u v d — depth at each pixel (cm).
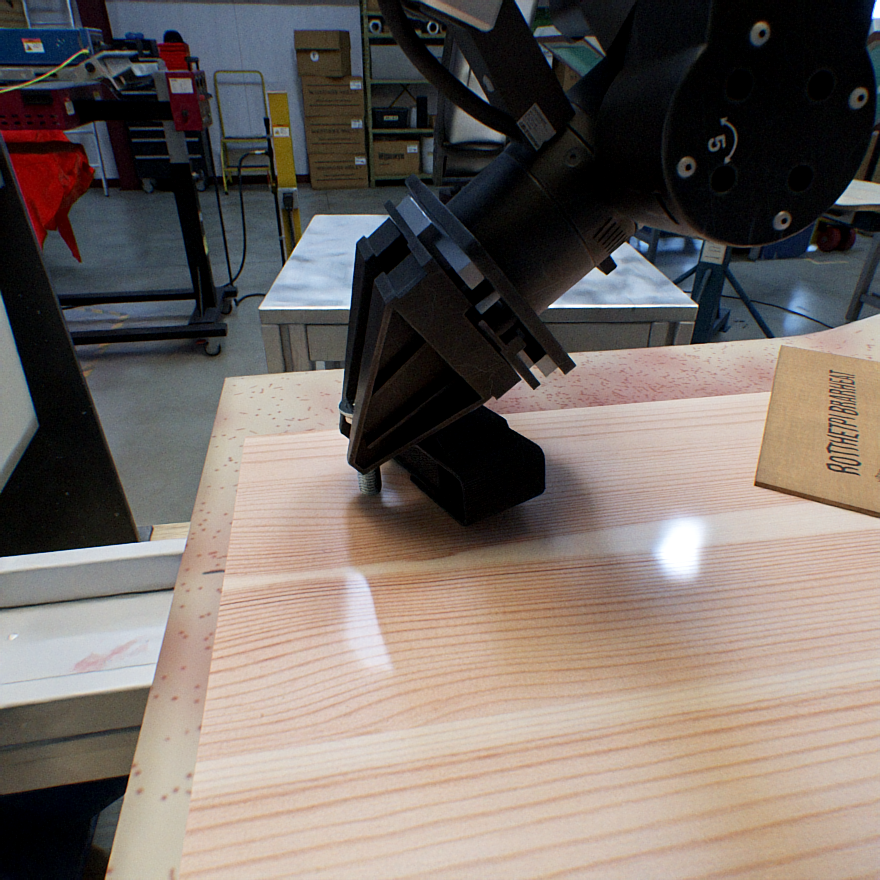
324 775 19.9
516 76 22.5
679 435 37.9
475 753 20.5
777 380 43.7
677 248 490.6
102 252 469.0
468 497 28.0
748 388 43.4
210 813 18.9
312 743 20.8
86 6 593.7
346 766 20.1
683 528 30.4
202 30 638.6
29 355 43.4
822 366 45.8
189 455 233.9
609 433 38.0
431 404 29.5
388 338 27.0
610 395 42.4
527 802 19.2
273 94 343.9
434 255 25.7
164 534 56.8
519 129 23.6
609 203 24.2
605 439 37.4
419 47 20.9
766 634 24.9
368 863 17.7
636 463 35.2
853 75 16.7
